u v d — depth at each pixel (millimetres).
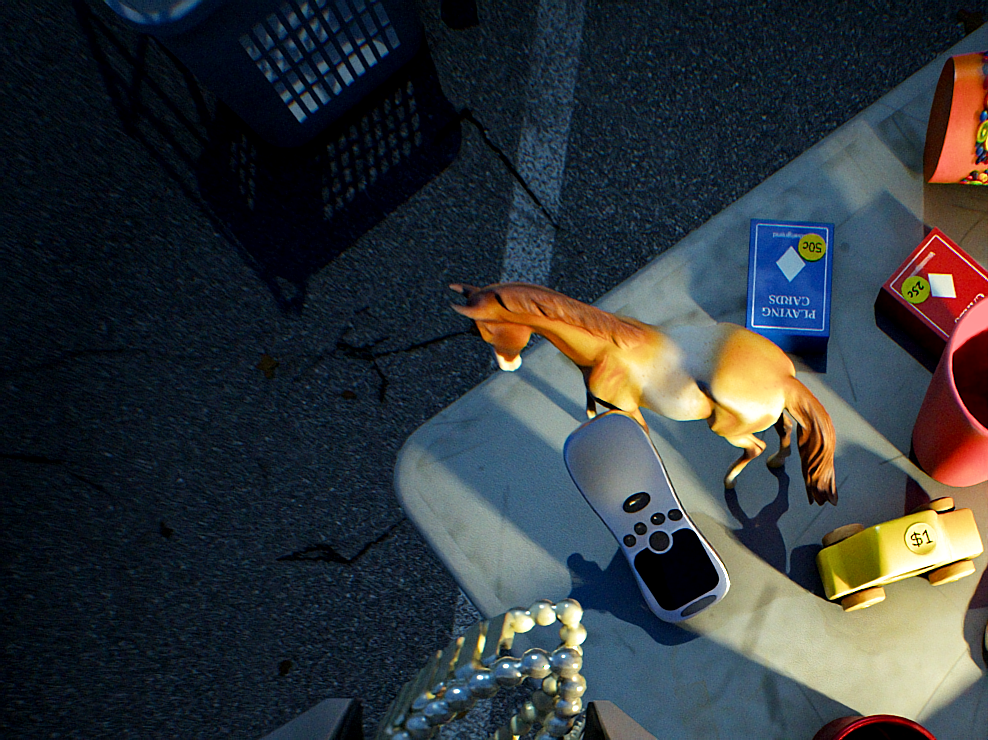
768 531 398
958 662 398
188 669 1117
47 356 1125
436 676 126
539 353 398
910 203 405
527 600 394
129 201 1134
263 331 1134
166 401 1127
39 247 1129
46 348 1125
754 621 397
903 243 404
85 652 1114
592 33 1158
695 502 398
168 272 1133
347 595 1126
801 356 401
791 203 403
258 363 1131
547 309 251
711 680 395
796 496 399
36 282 1128
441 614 1128
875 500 400
